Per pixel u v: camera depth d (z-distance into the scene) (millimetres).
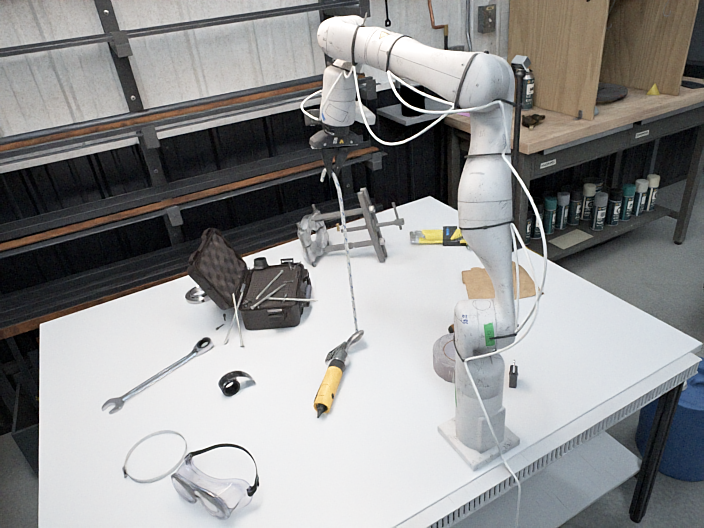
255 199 2317
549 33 2310
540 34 2357
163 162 2056
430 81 870
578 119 2283
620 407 1137
